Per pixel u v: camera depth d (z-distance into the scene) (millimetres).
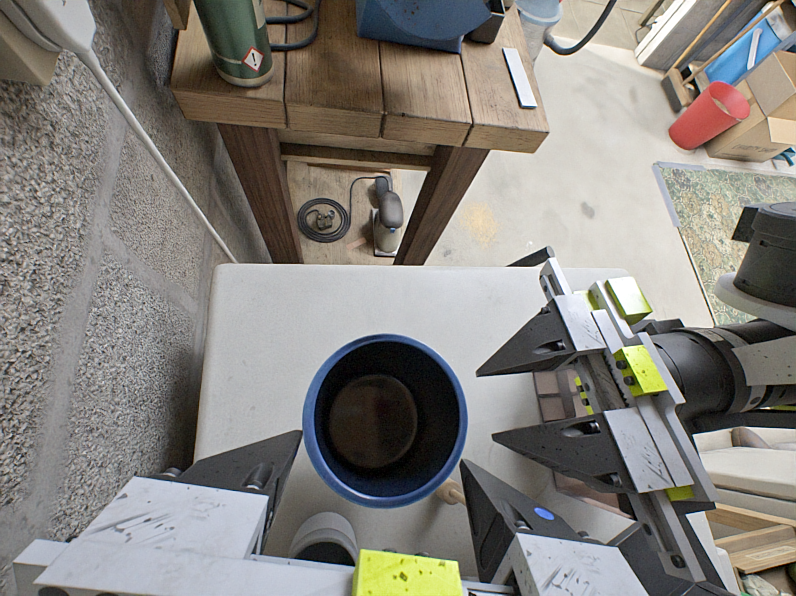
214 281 341
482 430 348
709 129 1830
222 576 83
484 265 1429
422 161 651
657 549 171
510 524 125
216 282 340
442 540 308
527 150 504
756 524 849
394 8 352
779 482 864
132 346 328
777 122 1750
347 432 247
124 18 323
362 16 430
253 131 475
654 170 1865
